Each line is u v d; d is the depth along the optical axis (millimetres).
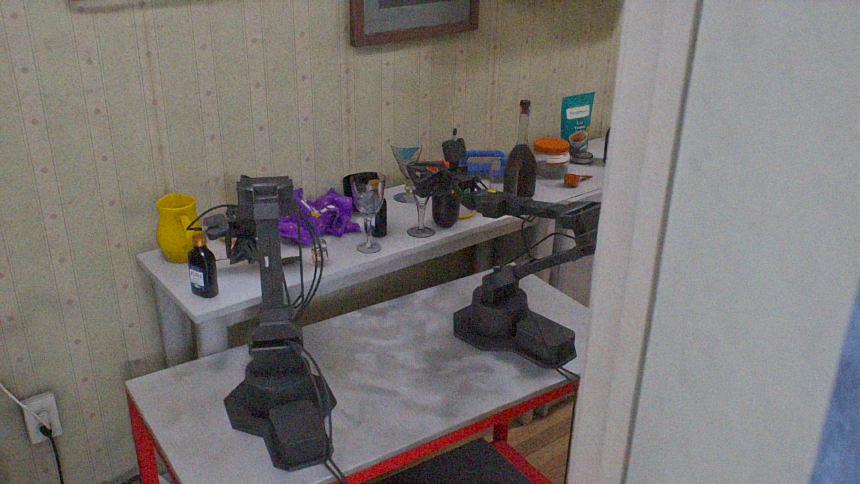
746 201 651
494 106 2569
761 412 637
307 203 2200
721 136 690
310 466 1469
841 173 527
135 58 1844
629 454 986
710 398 725
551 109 2732
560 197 2367
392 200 2323
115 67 1824
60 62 1751
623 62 855
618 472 997
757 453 645
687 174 759
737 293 670
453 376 1724
